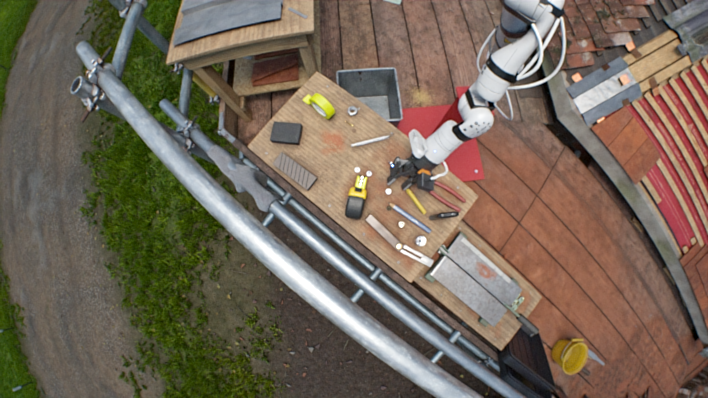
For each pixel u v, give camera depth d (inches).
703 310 43.23
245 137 64.98
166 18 173.85
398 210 35.38
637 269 60.14
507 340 45.63
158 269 161.65
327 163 36.21
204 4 33.26
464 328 52.74
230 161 37.14
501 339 45.67
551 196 62.66
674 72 31.09
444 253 42.19
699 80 27.49
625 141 44.90
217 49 33.85
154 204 164.46
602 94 44.51
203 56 36.08
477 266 43.70
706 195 36.24
